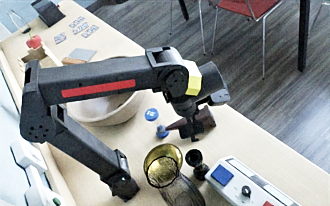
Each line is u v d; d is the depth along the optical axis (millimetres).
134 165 793
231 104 1937
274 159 671
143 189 735
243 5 1869
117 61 472
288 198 586
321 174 615
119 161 639
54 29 1550
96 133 924
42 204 565
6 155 674
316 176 616
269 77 1979
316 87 1800
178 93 503
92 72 446
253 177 625
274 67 2023
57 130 492
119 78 453
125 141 861
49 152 916
